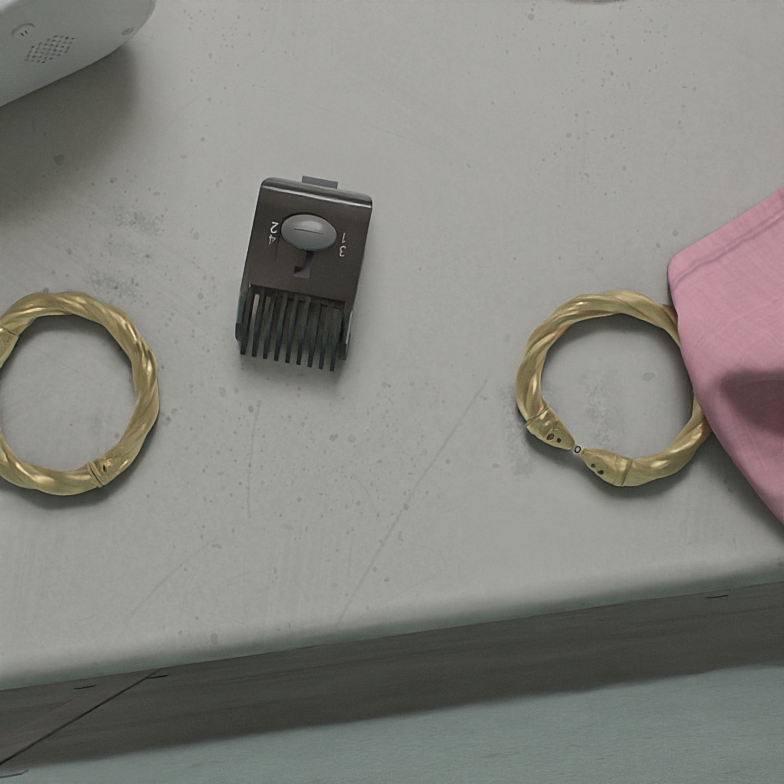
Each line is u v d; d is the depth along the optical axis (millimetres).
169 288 560
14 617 547
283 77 569
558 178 566
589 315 552
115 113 567
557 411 557
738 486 554
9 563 549
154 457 554
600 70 570
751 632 724
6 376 556
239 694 770
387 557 551
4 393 556
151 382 547
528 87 569
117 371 557
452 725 537
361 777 449
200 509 552
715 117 568
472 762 448
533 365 549
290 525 552
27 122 566
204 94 568
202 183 564
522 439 555
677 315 552
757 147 567
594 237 563
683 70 570
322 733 565
